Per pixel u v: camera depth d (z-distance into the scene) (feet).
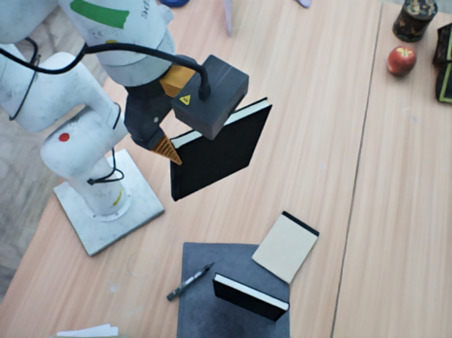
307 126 3.857
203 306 3.193
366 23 4.369
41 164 6.529
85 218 3.430
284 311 2.572
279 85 4.044
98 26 1.152
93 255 3.361
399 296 3.234
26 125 2.463
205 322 3.146
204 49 4.224
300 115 3.905
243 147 2.208
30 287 3.257
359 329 3.135
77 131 2.581
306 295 3.236
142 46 1.154
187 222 3.476
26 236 6.055
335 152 3.747
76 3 1.089
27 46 7.489
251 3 4.481
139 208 3.467
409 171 3.671
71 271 3.308
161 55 1.149
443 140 3.799
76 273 3.302
